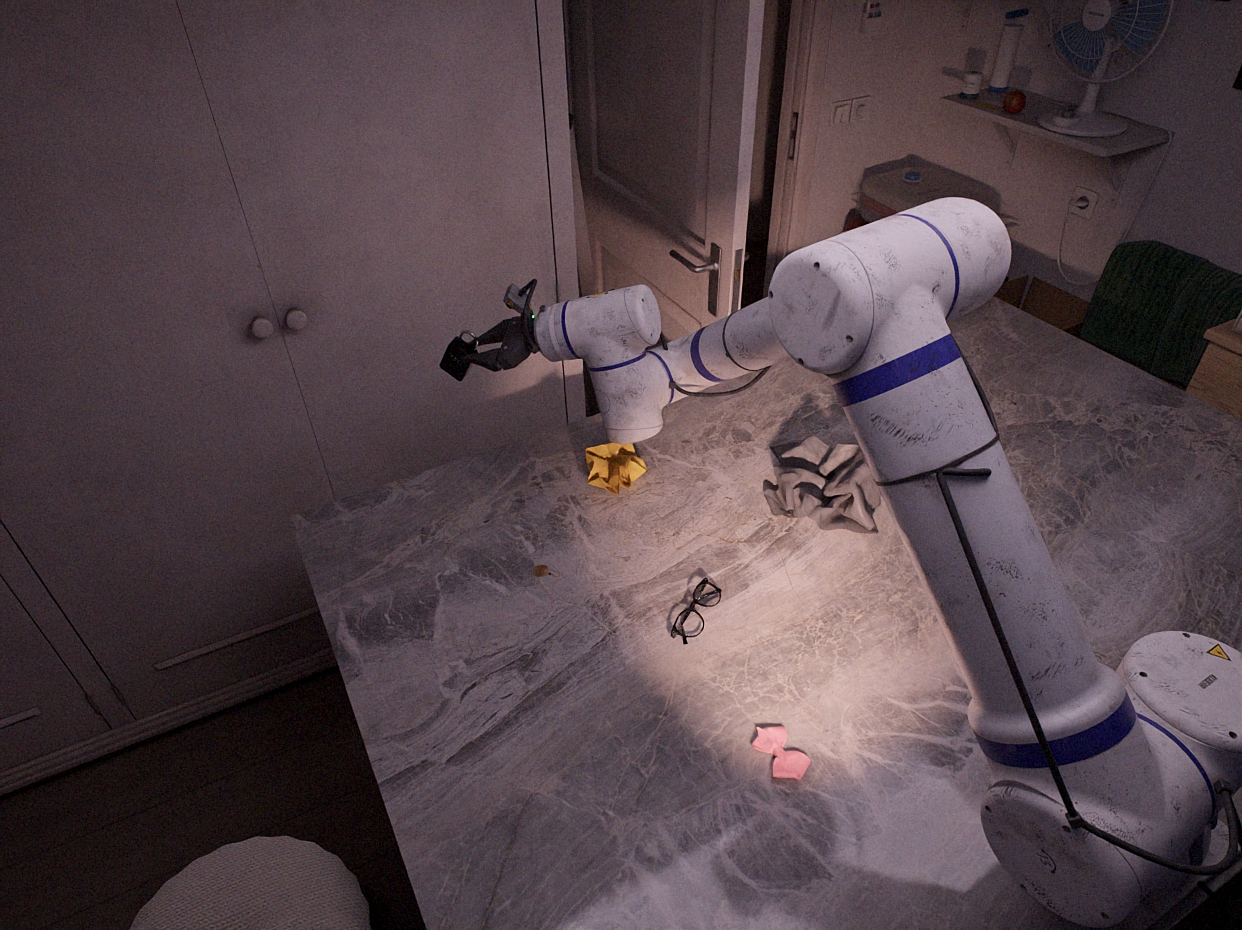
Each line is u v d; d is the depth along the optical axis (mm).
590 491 1631
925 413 804
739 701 1237
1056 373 1918
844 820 1088
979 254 855
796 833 1076
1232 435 1715
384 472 2025
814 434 1758
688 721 1213
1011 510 810
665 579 1438
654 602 1397
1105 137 2205
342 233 1652
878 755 1161
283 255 1622
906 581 1419
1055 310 2700
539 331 1340
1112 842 760
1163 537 1485
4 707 1897
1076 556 1454
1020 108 2370
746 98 1640
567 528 1548
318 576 1468
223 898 1151
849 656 1297
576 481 1656
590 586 1430
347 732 2150
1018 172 2695
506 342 1392
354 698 1261
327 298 1713
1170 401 1817
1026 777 825
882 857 1048
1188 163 2221
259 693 2219
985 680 840
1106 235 2491
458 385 1983
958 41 2745
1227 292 2103
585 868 1048
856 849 1057
